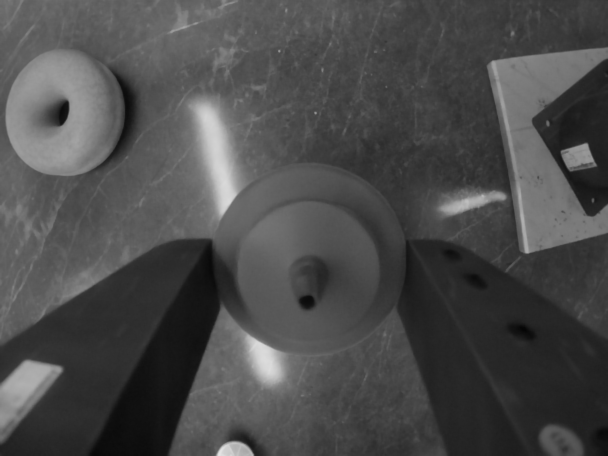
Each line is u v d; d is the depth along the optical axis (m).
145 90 0.243
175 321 0.069
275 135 0.243
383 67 0.234
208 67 0.239
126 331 0.060
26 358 0.052
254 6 0.232
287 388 0.267
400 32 0.230
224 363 0.266
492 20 0.225
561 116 0.217
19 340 0.056
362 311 0.083
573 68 0.216
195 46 0.237
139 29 0.237
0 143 0.252
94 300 0.069
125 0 0.234
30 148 0.211
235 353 0.265
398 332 0.257
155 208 0.253
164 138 0.246
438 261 0.082
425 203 0.244
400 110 0.237
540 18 0.222
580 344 0.053
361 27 0.231
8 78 0.245
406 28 0.229
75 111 0.207
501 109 0.225
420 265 0.083
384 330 0.257
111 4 0.235
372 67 0.234
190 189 0.250
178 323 0.071
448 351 0.064
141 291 0.072
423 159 0.241
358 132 0.240
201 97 0.242
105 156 0.235
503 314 0.062
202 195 0.251
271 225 0.081
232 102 0.241
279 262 0.082
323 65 0.235
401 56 0.232
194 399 0.272
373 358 0.261
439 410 0.067
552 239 0.232
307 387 0.266
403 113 0.237
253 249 0.082
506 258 0.247
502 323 0.060
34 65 0.204
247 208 0.091
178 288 0.073
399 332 0.257
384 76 0.234
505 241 0.245
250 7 0.232
